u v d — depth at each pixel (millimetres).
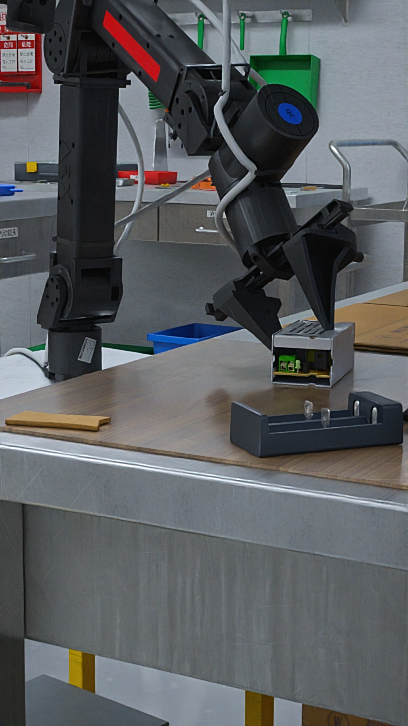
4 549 961
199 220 4112
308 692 887
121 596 948
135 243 4904
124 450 883
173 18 4684
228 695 2389
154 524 847
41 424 935
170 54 1258
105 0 1341
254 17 4536
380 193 4419
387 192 4407
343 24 4390
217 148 1230
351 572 858
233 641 909
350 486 801
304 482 809
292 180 4564
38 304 5156
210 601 913
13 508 966
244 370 1153
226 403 1019
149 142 4811
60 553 969
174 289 4854
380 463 845
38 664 2517
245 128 1151
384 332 1338
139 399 1030
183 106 1218
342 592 863
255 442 858
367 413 902
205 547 908
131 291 4944
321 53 4444
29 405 1005
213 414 980
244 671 908
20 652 991
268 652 897
